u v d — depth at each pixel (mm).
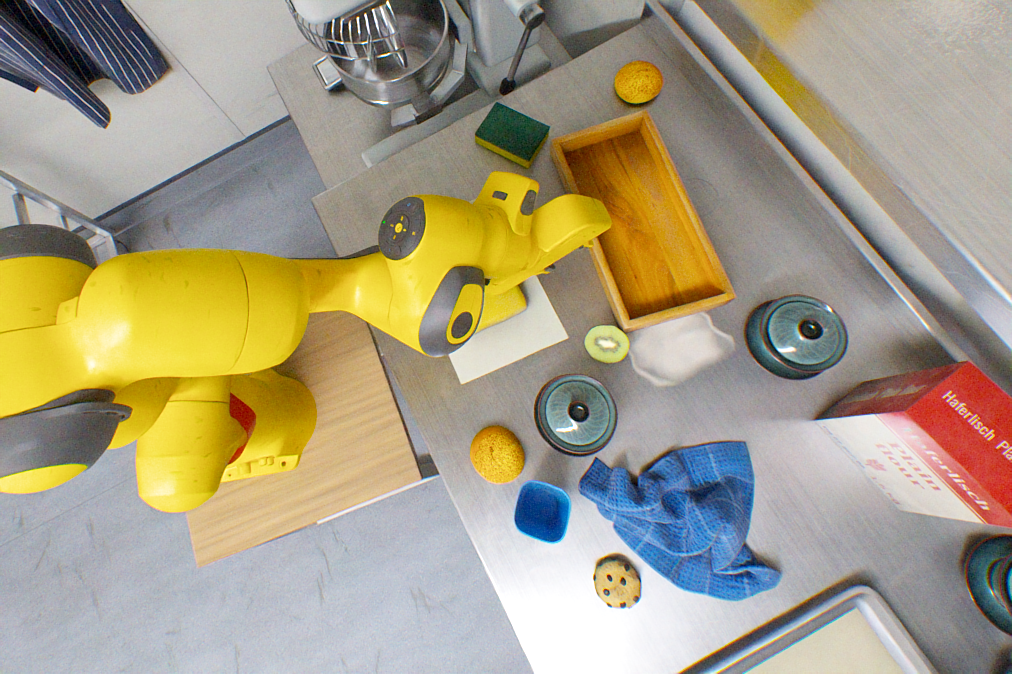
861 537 758
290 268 560
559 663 776
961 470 595
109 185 1954
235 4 1576
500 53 1344
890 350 819
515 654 1544
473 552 1638
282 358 549
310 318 1174
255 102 1926
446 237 645
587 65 1046
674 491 809
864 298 846
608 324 900
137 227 2181
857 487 776
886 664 711
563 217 741
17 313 475
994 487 581
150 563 1790
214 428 778
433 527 1677
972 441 597
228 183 2168
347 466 1071
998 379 772
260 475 1093
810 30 398
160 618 1735
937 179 354
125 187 1997
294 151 2160
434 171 1035
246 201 2130
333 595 1669
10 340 465
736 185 930
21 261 499
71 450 459
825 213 841
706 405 840
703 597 769
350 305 741
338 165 1465
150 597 1759
